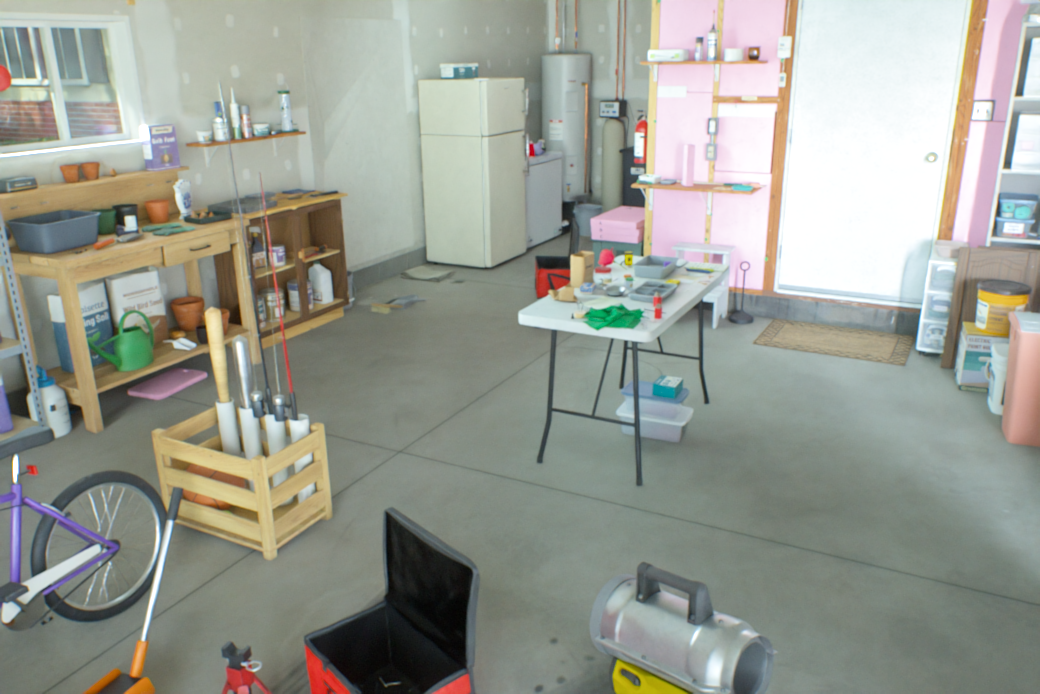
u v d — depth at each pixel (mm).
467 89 6969
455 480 3815
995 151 5073
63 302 4152
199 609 2956
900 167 5336
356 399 4723
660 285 3979
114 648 2768
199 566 3204
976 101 5047
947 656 2671
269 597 3014
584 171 8969
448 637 2361
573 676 2612
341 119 6443
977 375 4658
